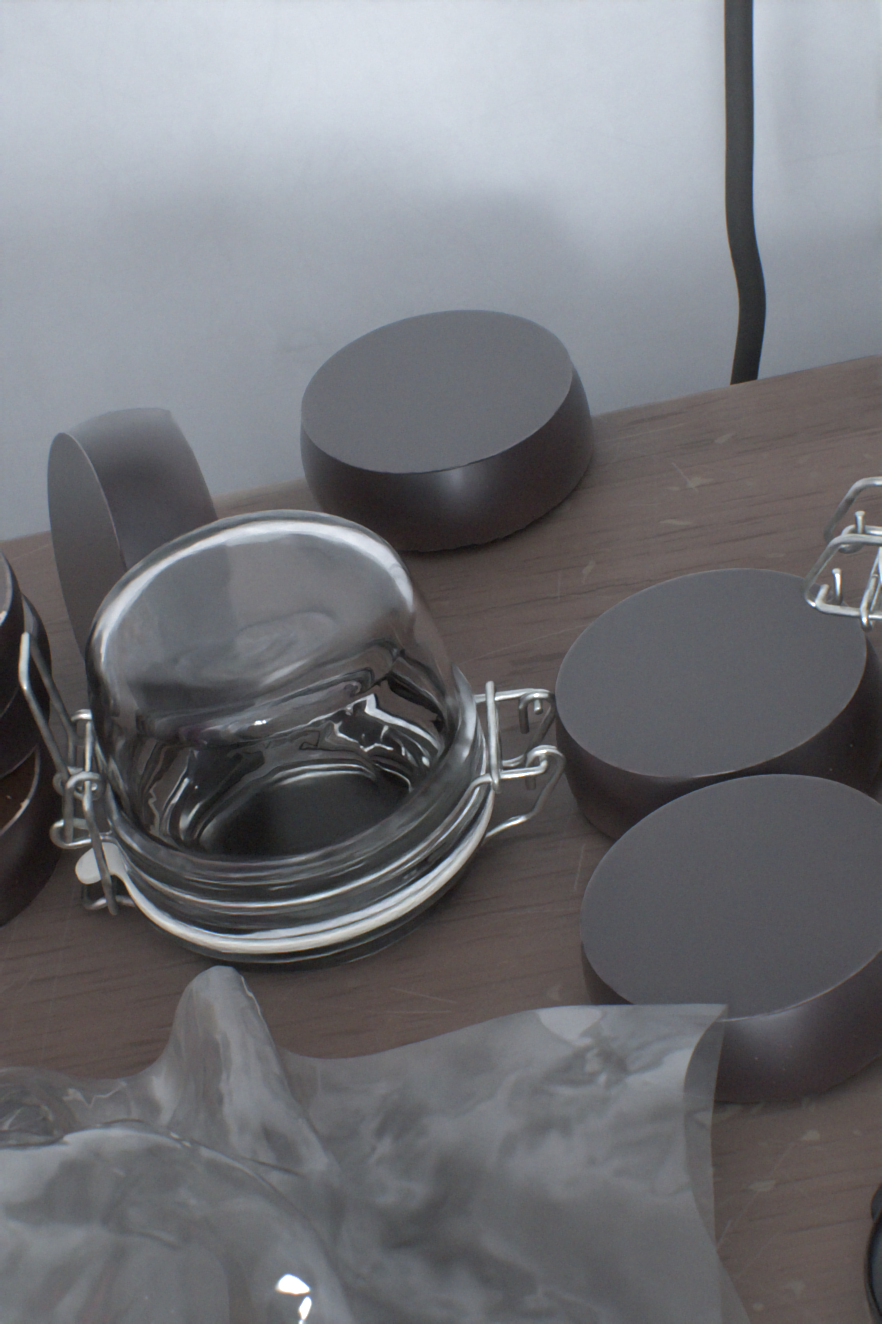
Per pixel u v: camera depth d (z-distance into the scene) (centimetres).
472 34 74.9
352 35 74.7
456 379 69.9
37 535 72.8
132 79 75.0
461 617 67.5
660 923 56.4
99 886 63.5
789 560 66.7
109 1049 60.1
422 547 68.7
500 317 71.3
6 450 80.9
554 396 68.8
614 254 78.6
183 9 74.0
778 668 60.6
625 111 76.3
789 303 79.8
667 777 59.2
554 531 69.1
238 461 81.6
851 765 59.8
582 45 75.2
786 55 75.7
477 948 60.1
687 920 56.3
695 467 69.7
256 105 75.6
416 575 68.9
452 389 69.6
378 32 74.7
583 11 74.7
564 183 77.4
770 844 57.1
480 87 75.7
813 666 60.4
